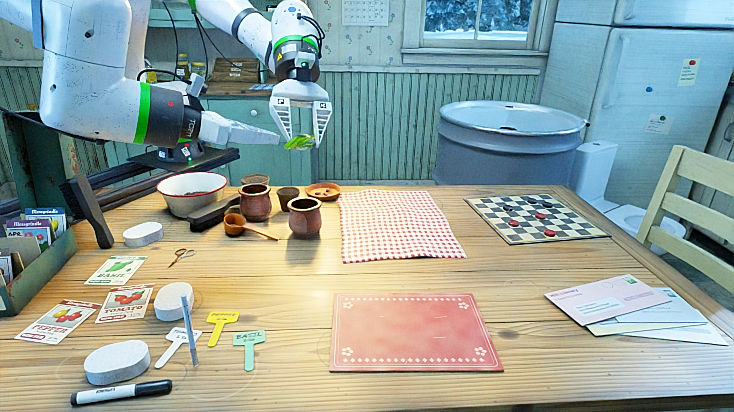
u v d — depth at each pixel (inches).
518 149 68.96
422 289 37.11
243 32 45.82
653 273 40.42
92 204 39.91
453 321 33.11
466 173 74.49
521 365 29.48
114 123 26.91
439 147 80.92
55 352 29.43
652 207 53.14
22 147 40.04
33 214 39.21
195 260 40.29
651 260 42.47
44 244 37.40
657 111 95.26
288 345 30.62
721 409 30.46
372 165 124.62
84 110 25.83
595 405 27.21
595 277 39.49
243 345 30.41
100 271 38.11
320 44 39.66
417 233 46.08
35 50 105.77
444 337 31.48
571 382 28.25
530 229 47.43
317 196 52.50
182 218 47.96
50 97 25.34
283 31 38.48
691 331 32.97
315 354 29.90
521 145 68.92
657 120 96.10
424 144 123.34
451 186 58.65
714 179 46.75
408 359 29.43
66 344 30.13
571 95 103.84
